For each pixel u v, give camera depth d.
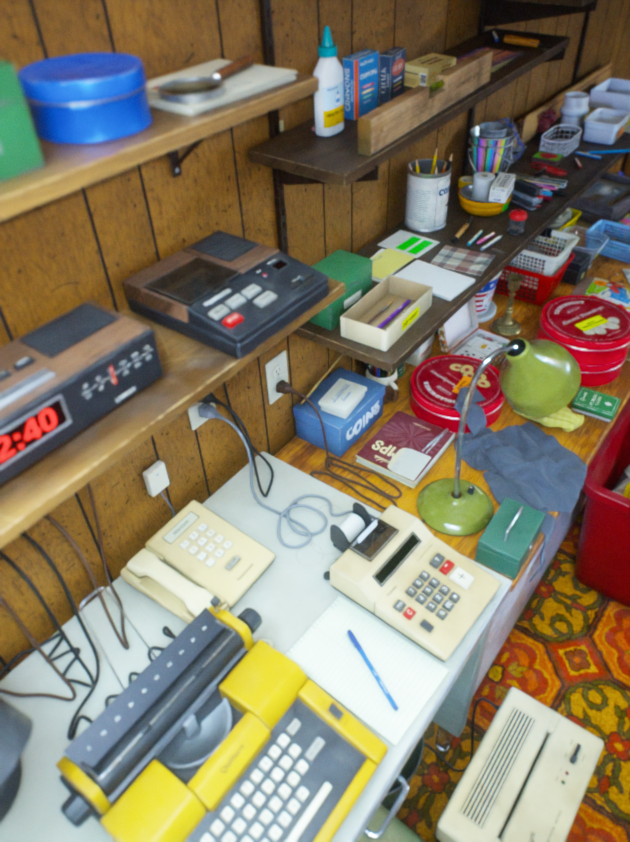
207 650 0.966
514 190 1.685
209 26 0.971
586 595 2.013
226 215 1.152
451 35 1.532
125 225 0.985
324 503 1.349
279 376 1.480
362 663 1.075
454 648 1.067
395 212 1.635
